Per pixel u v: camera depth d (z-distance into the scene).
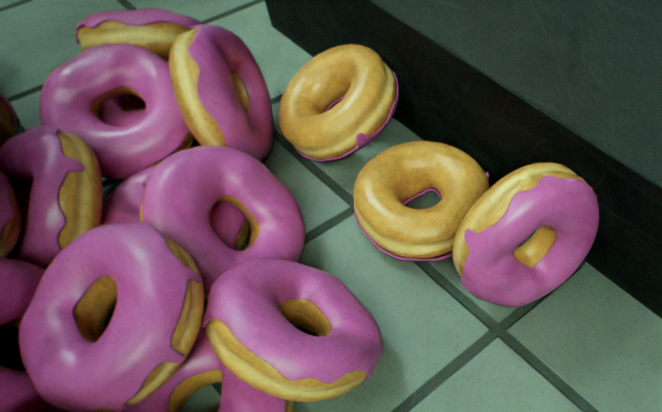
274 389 0.311
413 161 0.440
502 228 0.333
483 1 0.362
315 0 0.507
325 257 0.431
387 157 0.436
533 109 0.383
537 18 0.338
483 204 0.342
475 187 0.424
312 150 0.459
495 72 0.391
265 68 0.559
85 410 0.291
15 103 0.519
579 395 0.374
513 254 0.362
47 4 0.610
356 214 0.425
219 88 0.413
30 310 0.313
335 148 0.453
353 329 0.351
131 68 0.433
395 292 0.415
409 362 0.384
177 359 0.297
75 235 0.371
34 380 0.292
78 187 0.368
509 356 0.388
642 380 0.381
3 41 0.571
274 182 0.402
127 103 0.491
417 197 0.460
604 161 0.362
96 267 0.314
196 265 0.326
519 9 0.344
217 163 0.376
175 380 0.337
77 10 0.606
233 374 0.334
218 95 0.412
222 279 0.331
